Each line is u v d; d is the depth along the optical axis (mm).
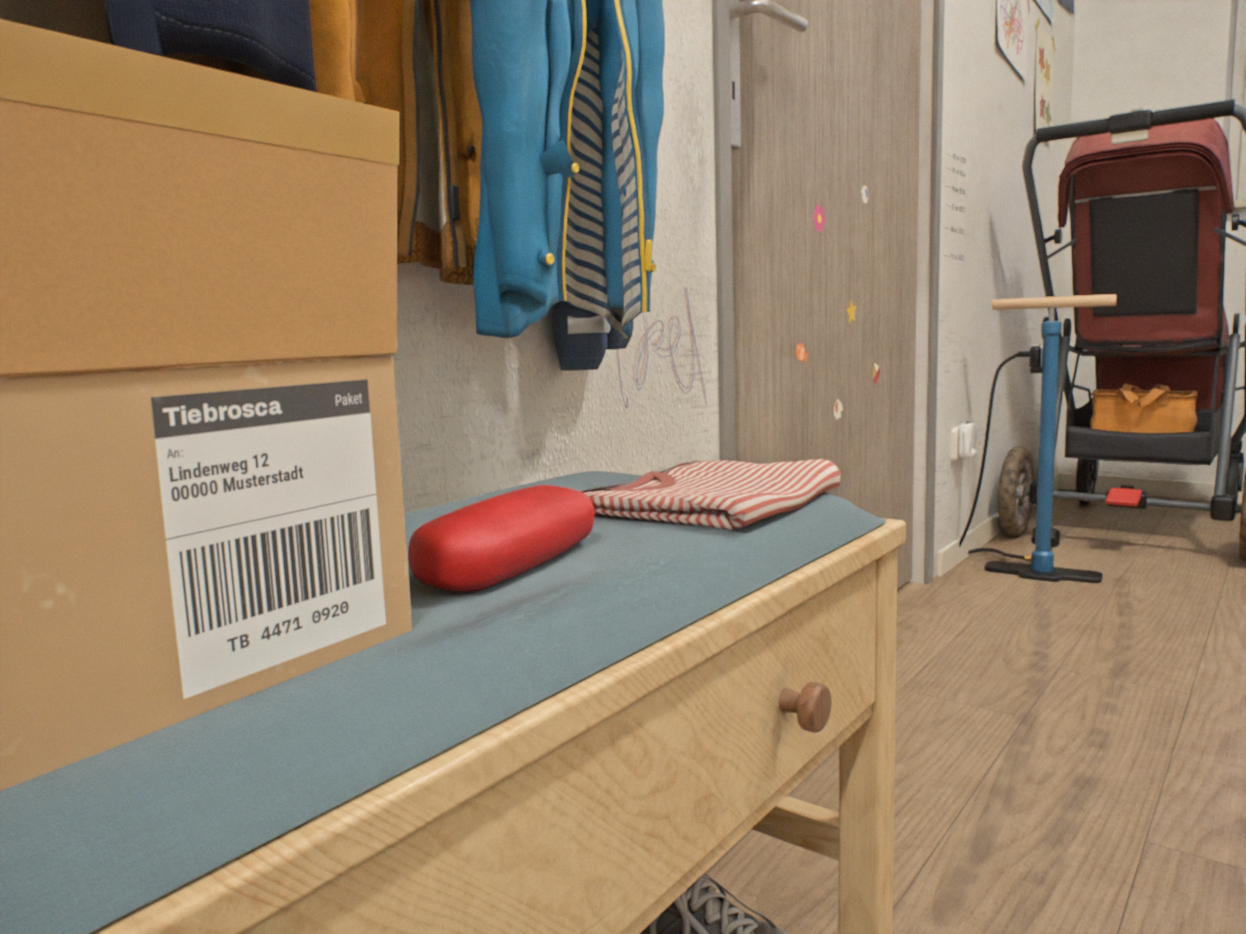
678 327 1165
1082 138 2123
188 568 344
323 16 653
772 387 1445
